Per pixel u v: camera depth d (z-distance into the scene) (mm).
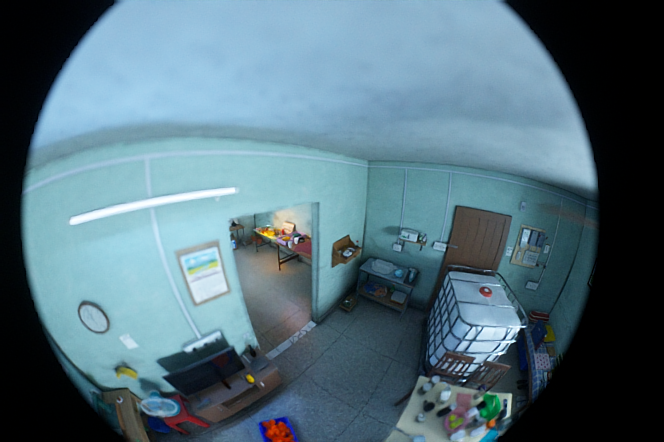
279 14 140
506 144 460
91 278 372
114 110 218
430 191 2127
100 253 449
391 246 2745
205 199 989
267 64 298
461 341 899
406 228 2505
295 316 2586
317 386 1351
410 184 2332
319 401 1145
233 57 244
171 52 152
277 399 1151
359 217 2810
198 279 989
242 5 104
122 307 536
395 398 1023
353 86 414
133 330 569
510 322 618
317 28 182
